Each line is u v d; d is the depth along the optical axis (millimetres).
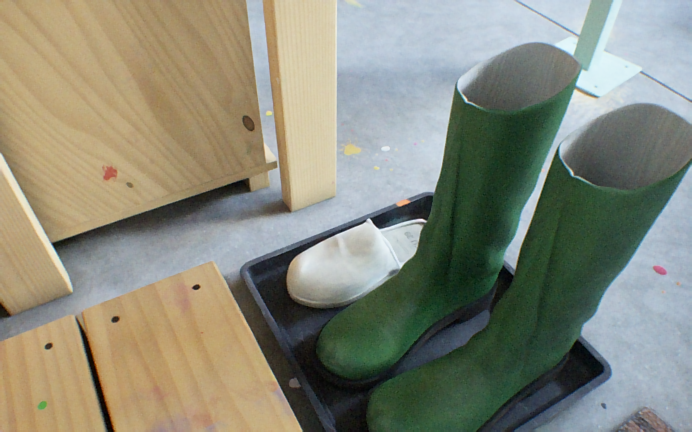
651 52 1318
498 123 488
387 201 924
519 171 545
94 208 770
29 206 685
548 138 535
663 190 423
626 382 694
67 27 596
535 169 563
